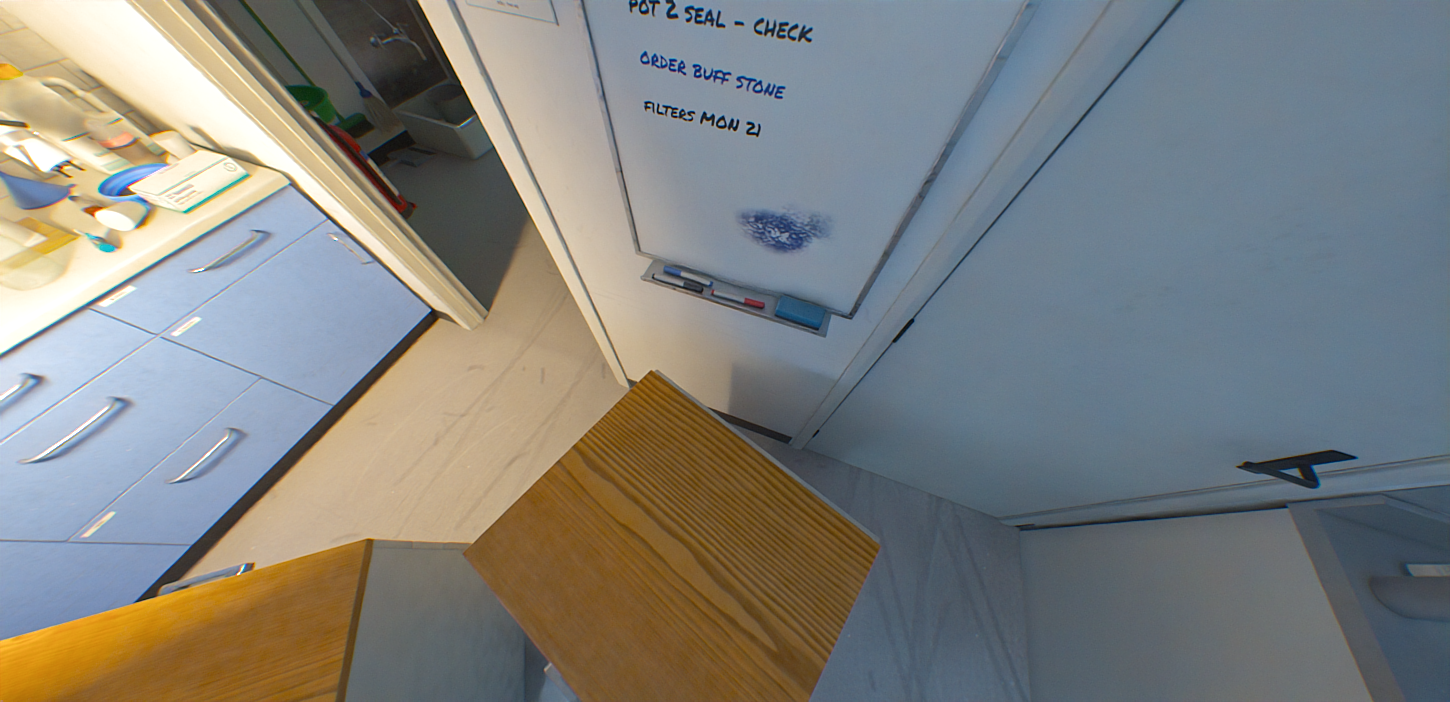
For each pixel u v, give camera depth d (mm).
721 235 772
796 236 705
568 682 689
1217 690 866
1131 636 1068
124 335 1044
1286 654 785
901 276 712
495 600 1202
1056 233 550
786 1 429
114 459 1096
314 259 1391
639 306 1163
